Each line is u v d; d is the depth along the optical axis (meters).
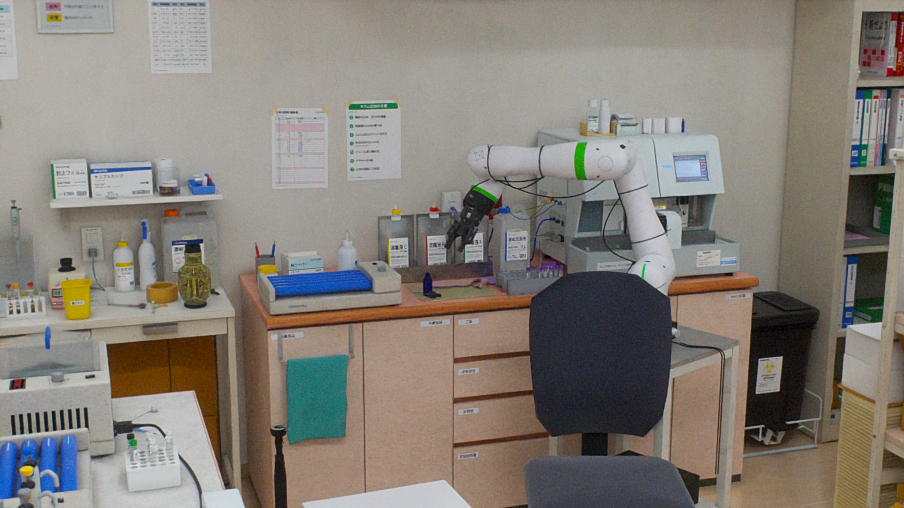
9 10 3.816
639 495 3.194
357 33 4.195
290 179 4.229
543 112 4.488
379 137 4.302
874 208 4.932
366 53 4.221
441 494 3.262
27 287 4.020
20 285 4.011
